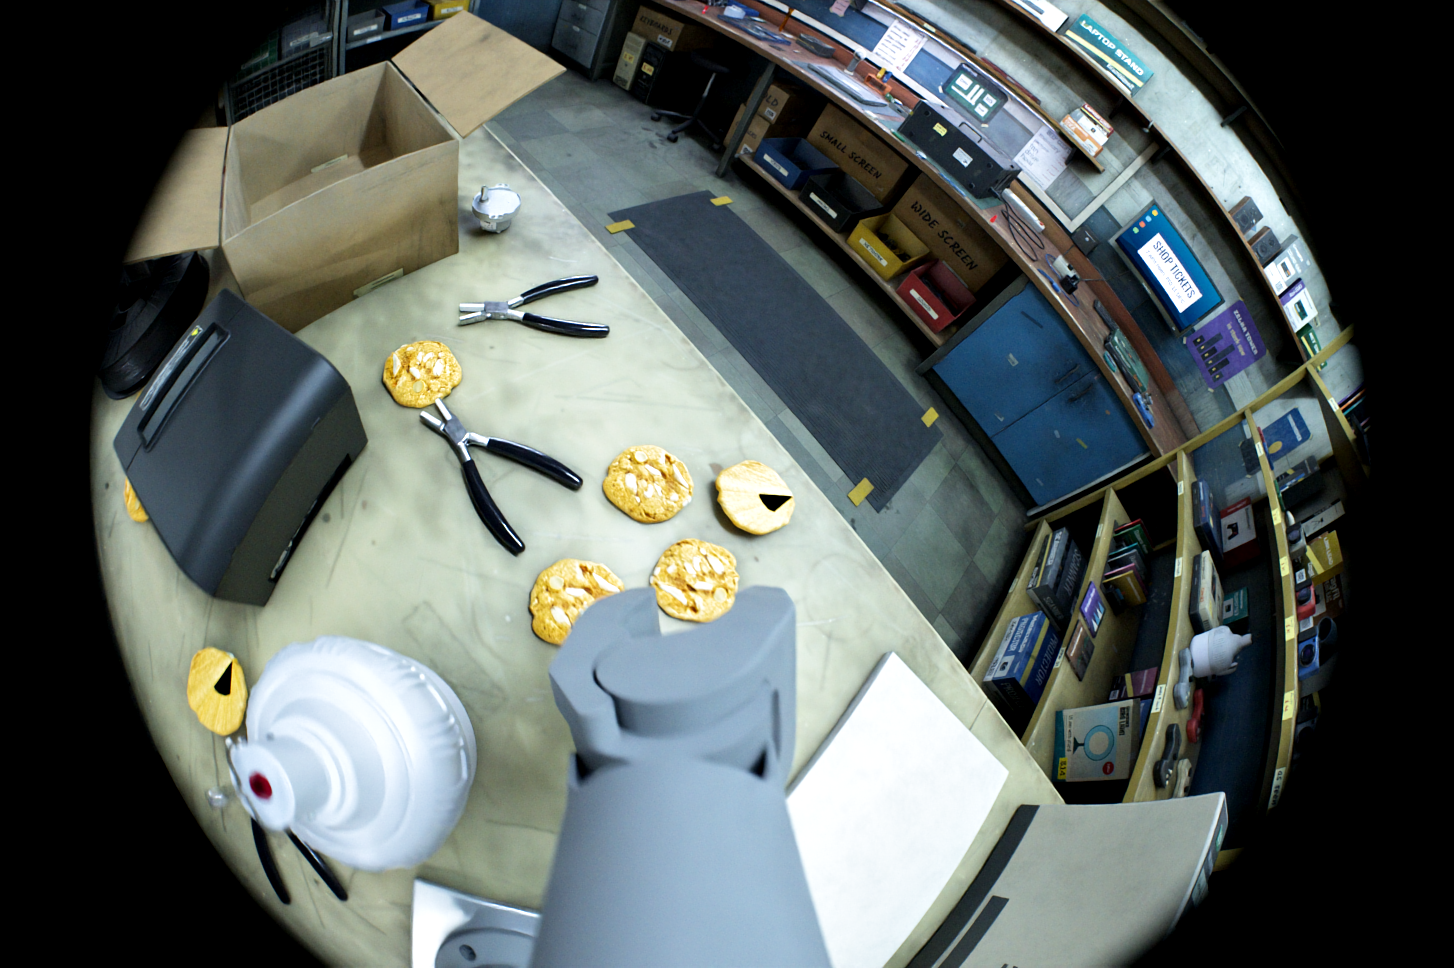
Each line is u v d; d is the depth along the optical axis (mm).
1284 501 822
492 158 460
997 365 1765
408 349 325
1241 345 1256
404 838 126
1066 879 231
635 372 408
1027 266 1433
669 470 370
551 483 342
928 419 1963
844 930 253
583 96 2183
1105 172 1404
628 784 98
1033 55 1273
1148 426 1370
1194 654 722
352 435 256
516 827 233
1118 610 1211
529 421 354
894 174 2008
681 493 368
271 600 222
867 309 2135
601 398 386
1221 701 704
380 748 136
